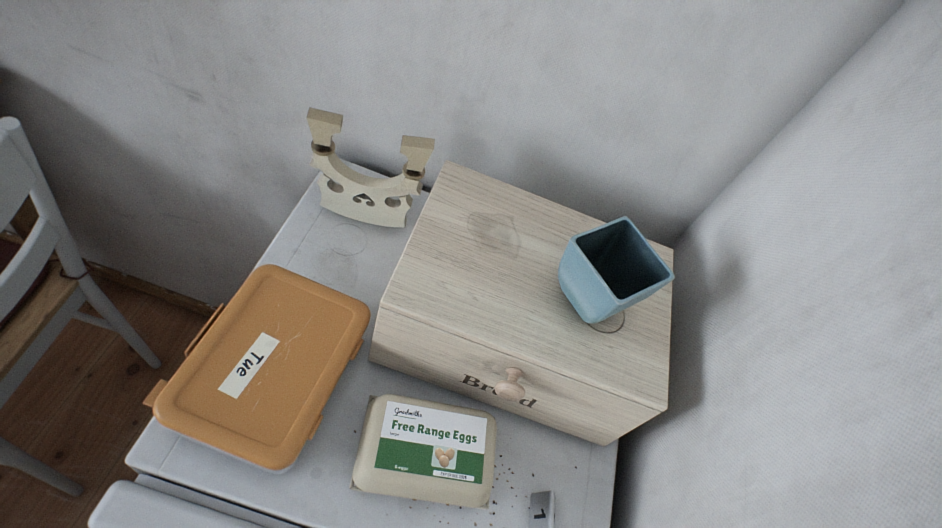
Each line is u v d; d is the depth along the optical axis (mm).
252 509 566
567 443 682
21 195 754
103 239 1328
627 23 592
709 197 750
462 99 728
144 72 842
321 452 596
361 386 651
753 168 676
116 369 1366
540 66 660
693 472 558
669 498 584
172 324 1469
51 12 794
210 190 1046
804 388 450
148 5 739
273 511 552
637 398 557
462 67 689
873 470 360
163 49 794
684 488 563
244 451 507
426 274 570
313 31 704
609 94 666
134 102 903
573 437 689
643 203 790
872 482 358
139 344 1280
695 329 667
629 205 800
